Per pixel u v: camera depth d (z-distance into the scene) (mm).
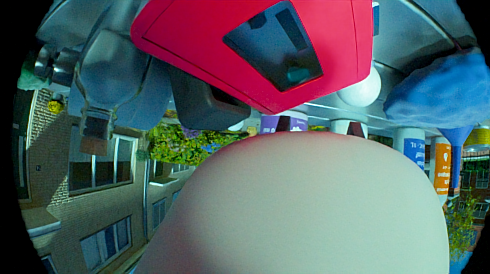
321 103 265
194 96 94
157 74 135
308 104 282
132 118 133
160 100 142
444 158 294
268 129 320
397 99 129
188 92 95
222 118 108
